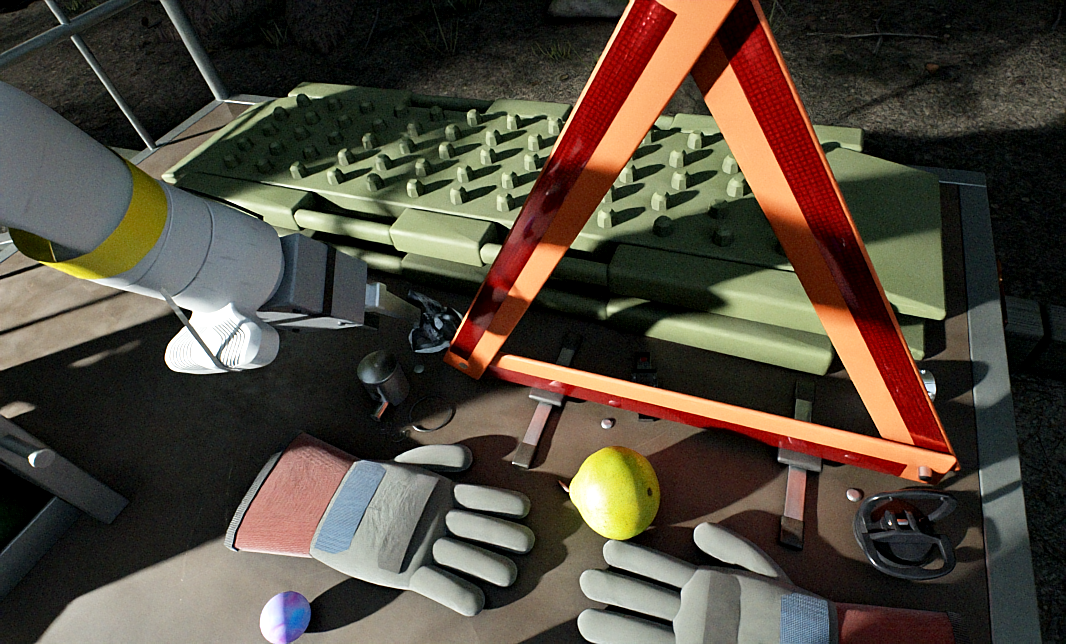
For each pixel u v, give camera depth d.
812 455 0.484
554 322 0.640
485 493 0.489
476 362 0.559
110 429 0.620
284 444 0.538
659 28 0.271
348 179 0.735
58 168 0.279
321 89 0.923
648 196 0.634
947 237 0.650
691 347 0.594
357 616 0.459
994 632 0.398
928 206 0.594
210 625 0.469
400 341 0.651
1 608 0.502
